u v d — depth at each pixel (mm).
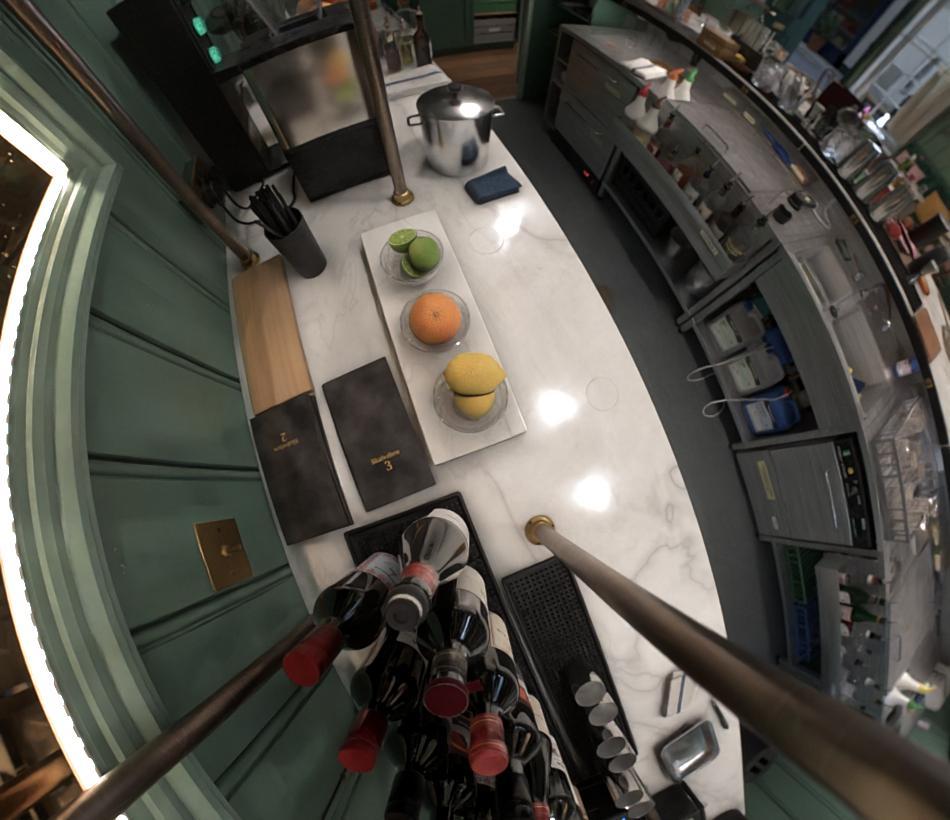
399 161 526
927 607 526
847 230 819
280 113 398
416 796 192
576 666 441
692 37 723
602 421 546
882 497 630
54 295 164
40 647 83
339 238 613
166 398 354
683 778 379
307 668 196
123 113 197
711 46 685
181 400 385
